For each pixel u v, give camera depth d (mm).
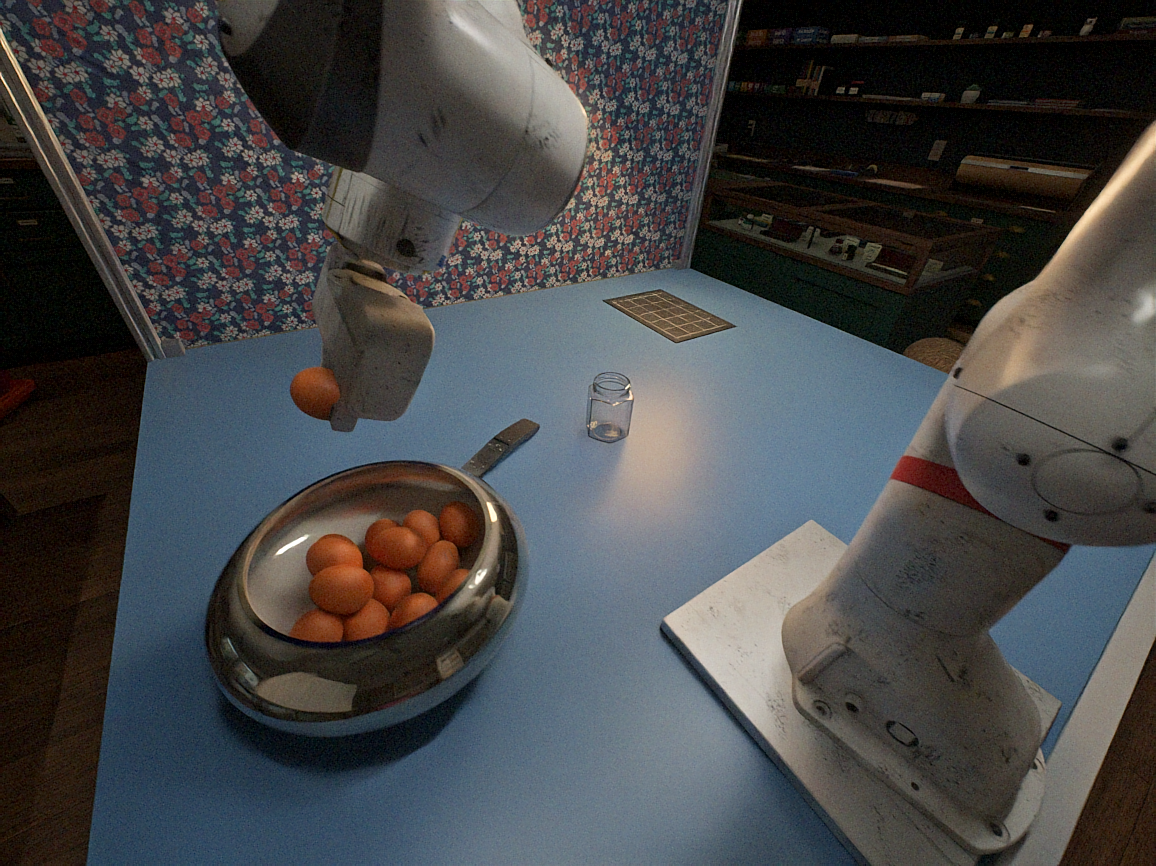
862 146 3482
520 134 233
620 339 1102
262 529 442
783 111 3899
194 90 761
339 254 385
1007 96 2774
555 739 415
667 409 867
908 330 1918
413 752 401
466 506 540
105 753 386
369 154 209
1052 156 2688
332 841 351
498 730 418
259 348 958
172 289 876
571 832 364
